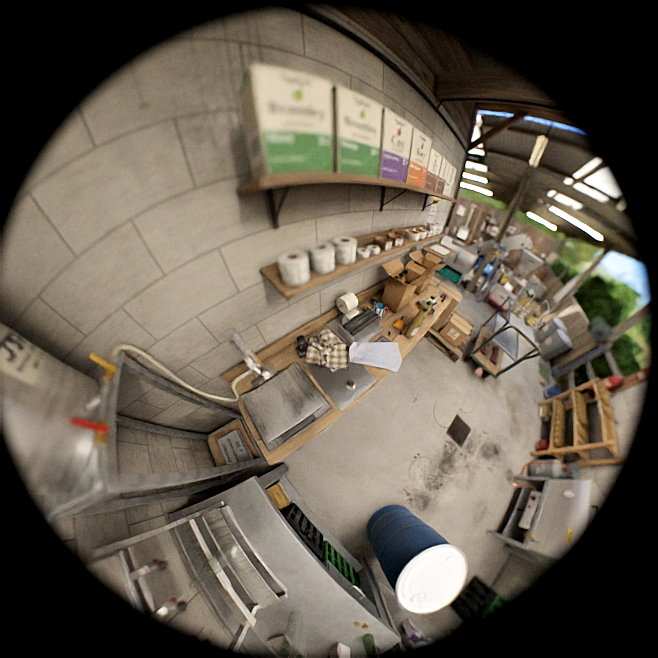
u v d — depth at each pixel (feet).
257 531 1.330
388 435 4.304
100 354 0.993
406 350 3.383
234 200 1.268
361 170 1.086
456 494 2.553
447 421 4.231
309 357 3.400
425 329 3.732
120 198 0.513
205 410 3.243
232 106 0.512
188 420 3.017
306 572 0.865
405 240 2.689
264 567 0.877
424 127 1.378
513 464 2.395
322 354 3.427
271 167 0.748
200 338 2.107
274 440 2.363
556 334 3.754
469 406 4.375
